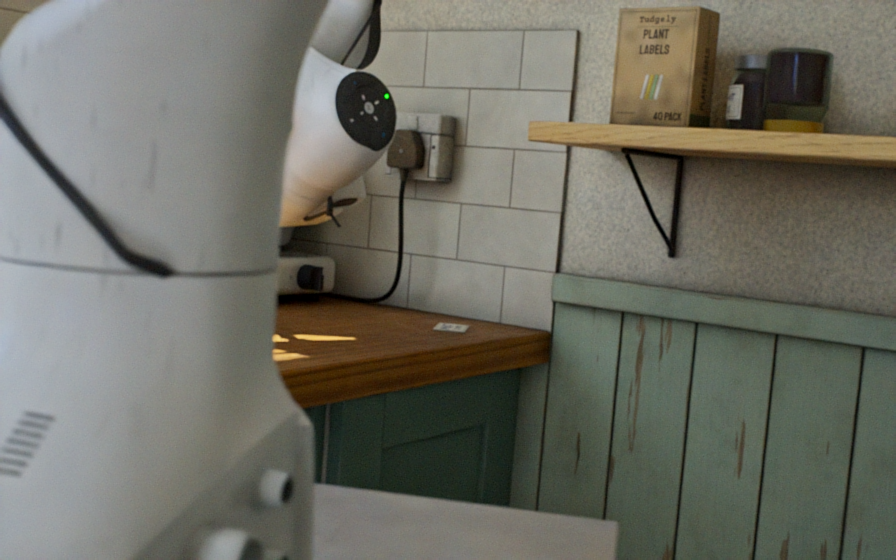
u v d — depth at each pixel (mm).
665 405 1365
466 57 1507
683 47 1215
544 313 1454
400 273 1525
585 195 1424
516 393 1474
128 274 400
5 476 358
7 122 402
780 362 1284
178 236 404
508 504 1491
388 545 564
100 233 391
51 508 351
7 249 411
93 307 399
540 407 1462
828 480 1258
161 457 379
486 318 1504
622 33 1260
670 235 1354
